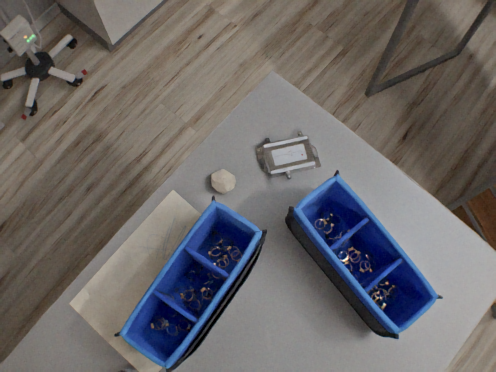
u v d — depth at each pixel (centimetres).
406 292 87.1
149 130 188.8
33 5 187.2
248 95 100.1
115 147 186.8
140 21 199.6
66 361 85.3
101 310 88.2
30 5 185.6
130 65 196.4
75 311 88.0
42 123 189.4
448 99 194.2
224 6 204.6
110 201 181.0
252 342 87.1
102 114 190.5
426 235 92.7
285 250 91.7
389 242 79.9
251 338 87.3
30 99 181.8
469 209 157.7
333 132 98.1
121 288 89.4
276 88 100.6
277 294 89.5
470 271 90.8
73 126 189.0
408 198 94.6
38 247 175.8
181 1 205.2
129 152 186.3
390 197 94.7
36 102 185.1
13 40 155.1
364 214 81.8
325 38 200.8
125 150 186.5
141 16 189.0
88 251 175.9
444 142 189.0
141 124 189.4
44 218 178.9
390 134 189.5
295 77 195.5
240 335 87.4
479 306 88.9
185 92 193.2
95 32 189.6
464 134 190.1
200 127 189.3
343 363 86.2
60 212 179.6
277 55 198.1
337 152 97.0
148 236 92.1
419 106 193.0
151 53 198.0
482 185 142.6
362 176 95.7
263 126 98.3
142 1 182.1
